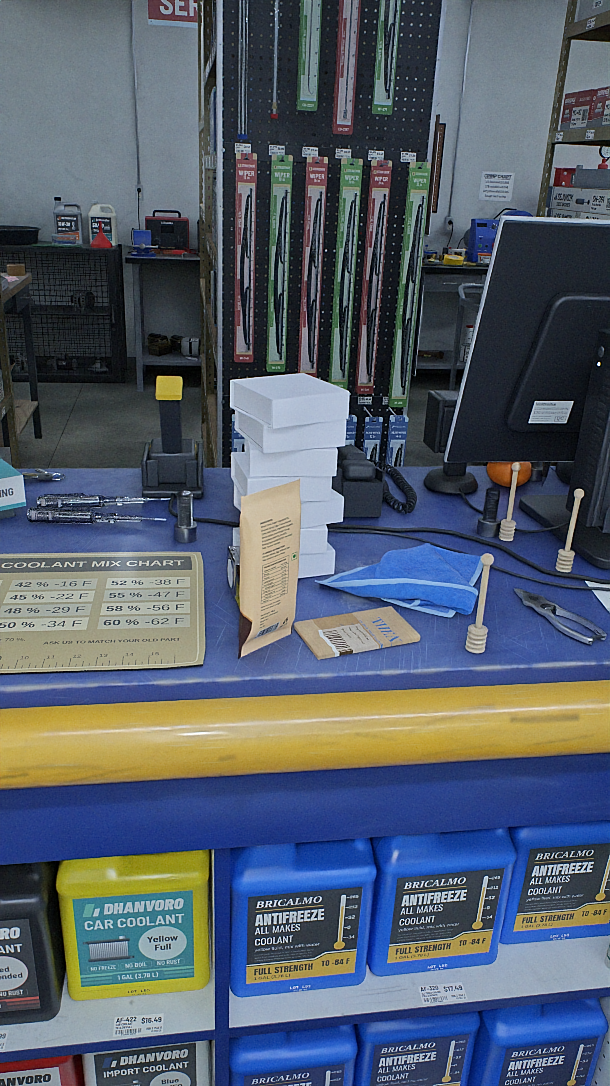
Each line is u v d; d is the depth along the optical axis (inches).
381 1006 42.59
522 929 45.82
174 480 48.53
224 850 36.15
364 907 41.13
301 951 41.73
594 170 171.54
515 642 34.85
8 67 214.23
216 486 50.27
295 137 90.47
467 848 41.73
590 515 40.90
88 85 218.47
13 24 210.53
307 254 90.28
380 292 95.43
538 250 38.54
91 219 227.01
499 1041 47.03
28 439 184.56
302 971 42.36
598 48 232.51
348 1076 46.62
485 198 244.97
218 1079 42.65
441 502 49.49
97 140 224.13
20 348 243.86
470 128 236.43
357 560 41.55
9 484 43.72
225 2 84.31
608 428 39.04
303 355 95.09
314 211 88.46
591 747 33.53
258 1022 41.49
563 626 35.61
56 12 210.78
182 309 245.87
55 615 35.01
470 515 47.79
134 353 249.22
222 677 31.49
